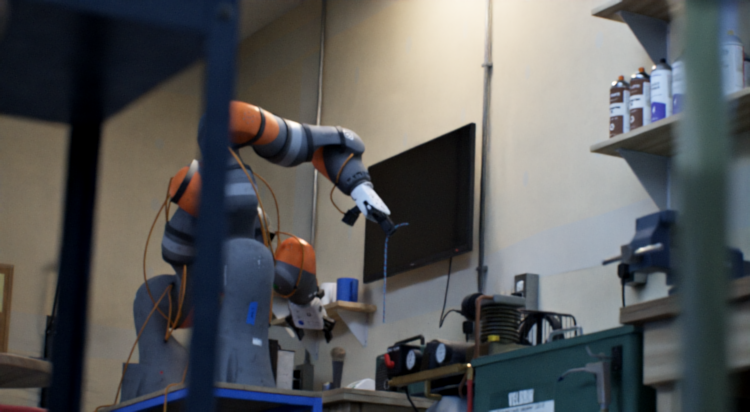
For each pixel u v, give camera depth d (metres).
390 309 6.621
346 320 6.729
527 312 5.358
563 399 4.498
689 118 1.116
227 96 1.738
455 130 6.210
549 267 5.742
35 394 7.603
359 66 7.131
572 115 5.753
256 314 5.212
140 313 5.797
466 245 6.035
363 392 5.655
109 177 7.948
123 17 1.703
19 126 7.788
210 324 1.686
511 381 4.719
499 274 5.999
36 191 7.772
